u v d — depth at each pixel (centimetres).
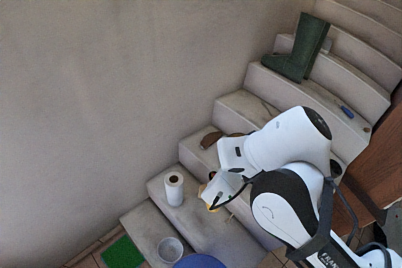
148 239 107.7
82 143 59.1
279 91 79.6
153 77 57.9
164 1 36.1
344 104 66.6
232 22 54.7
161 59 53.7
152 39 45.5
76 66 38.2
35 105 37.9
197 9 43.4
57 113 44.6
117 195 97.0
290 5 57.9
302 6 61.5
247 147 31.6
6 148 38.8
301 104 73.8
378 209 71.9
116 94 54.0
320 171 23.3
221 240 89.1
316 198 20.5
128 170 88.4
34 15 20.5
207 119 100.4
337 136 66.5
